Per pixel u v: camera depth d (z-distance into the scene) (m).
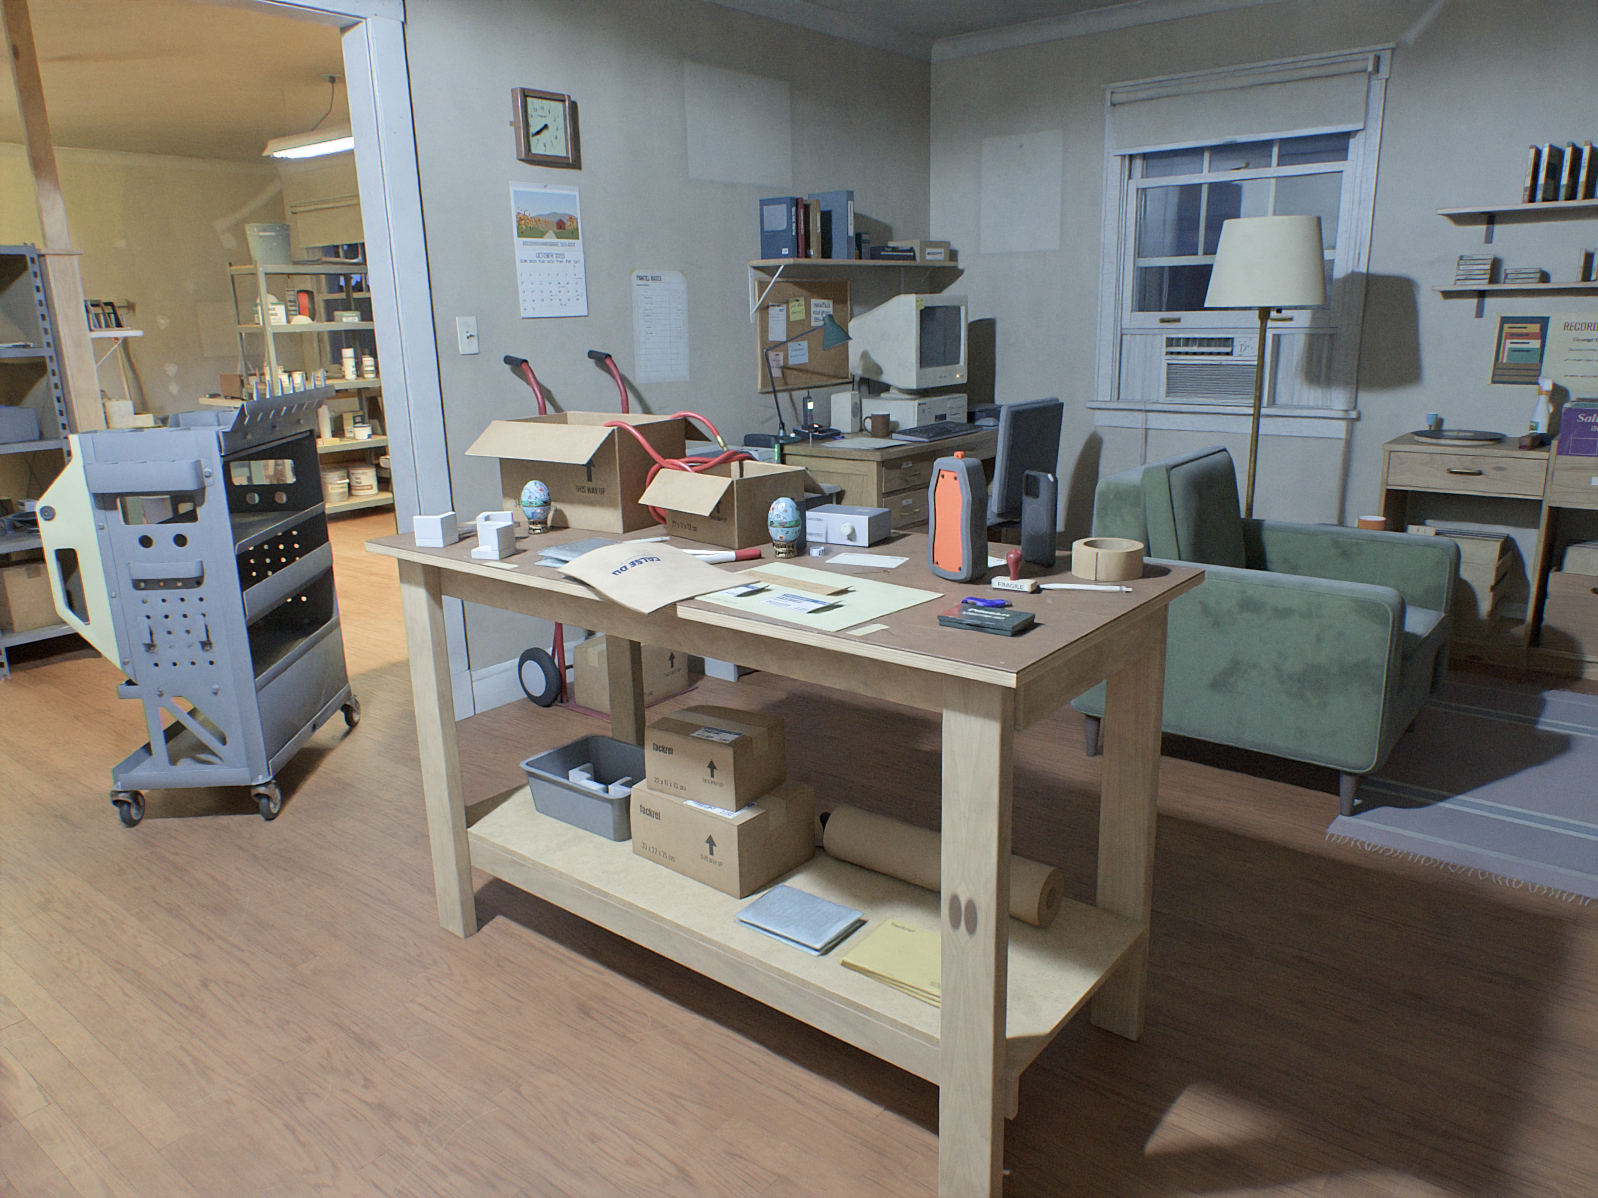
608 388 4.016
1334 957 2.265
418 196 3.322
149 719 2.904
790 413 4.824
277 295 9.075
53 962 2.357
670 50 4.021
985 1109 1.589
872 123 4.985
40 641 4.721
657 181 4.059
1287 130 4.336
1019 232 5.167
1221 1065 1.956
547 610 2.040
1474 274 4.103
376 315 3.407
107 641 2.843
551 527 2.321
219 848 2.844
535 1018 2.132
